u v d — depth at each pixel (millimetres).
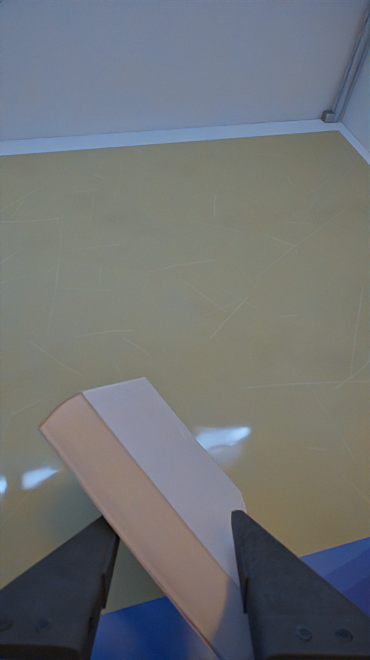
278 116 825
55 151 722
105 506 166
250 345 497
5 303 514
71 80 682
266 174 718
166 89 730
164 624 330
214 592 161
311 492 397
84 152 725
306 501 392
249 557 155
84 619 124
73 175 683
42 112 711
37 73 662
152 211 638
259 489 396
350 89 795
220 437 425
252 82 757
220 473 326
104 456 168
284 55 732
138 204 647
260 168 728
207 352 487
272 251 600
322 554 366
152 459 189
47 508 375
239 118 808
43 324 498
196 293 542
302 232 629
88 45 648
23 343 480
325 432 435
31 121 719
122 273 556
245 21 674
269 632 121
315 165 744
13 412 429
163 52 681
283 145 779
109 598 337
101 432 169
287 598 134
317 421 442
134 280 550
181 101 754
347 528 380
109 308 519
